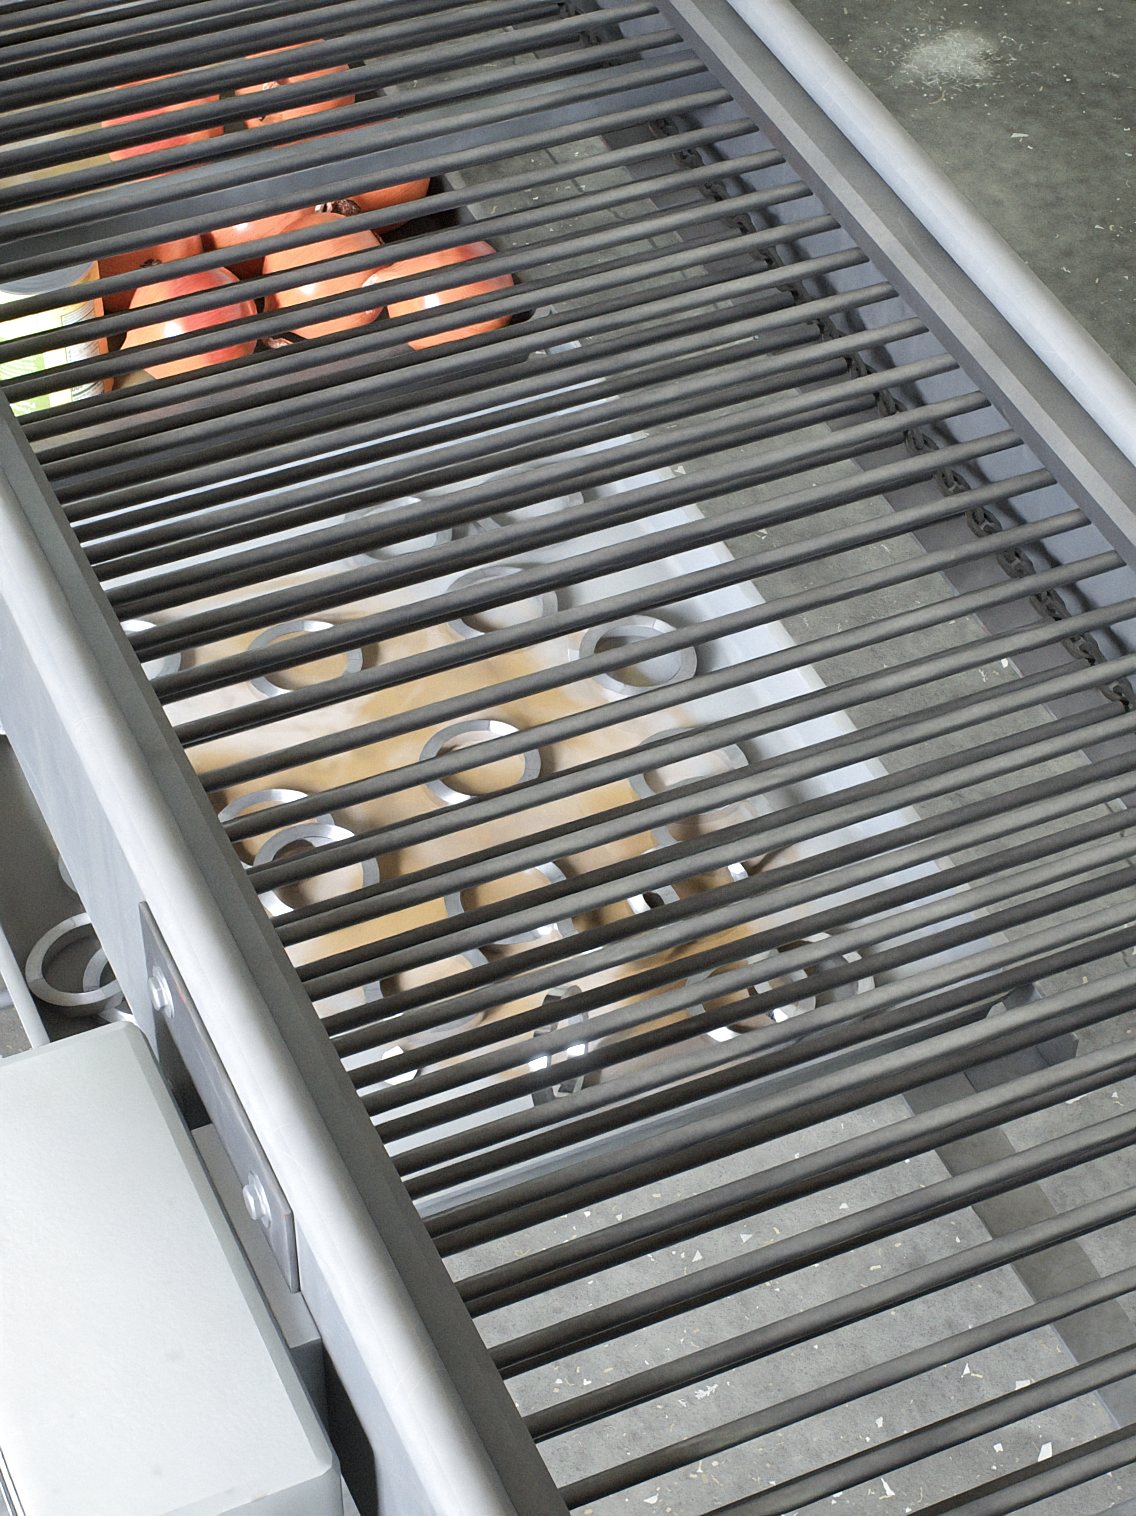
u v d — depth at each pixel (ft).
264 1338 3.404
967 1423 3.246
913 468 4.317
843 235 4.935
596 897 3.752
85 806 3.917
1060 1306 3.350
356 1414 3.380
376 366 4.833
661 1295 3.353
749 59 4.881
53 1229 3.500
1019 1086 3.558
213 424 4.356
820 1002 5.279
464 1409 3.112
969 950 5.282
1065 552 4.549
